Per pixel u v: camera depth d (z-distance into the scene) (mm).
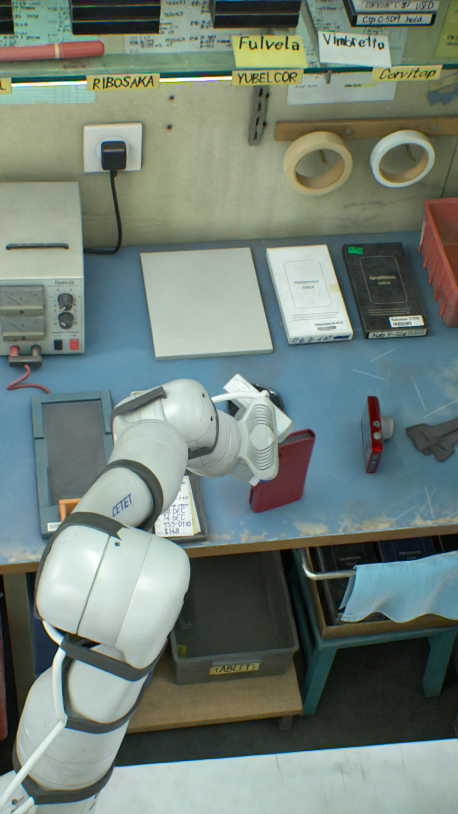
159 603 932
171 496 1117
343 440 1782
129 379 1817
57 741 1060
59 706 1007
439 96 1839
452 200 1971
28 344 1802
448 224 2003
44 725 1063
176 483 1124
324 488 1730
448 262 2008
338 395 1831
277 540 1674
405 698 2427
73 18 1372
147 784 1598
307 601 2257
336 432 1790
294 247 1980
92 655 971
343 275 1979
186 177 1889
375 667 2462
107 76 1353
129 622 933
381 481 1744
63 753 1067
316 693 2333
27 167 1826
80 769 1086
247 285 1935
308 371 1854
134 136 1799
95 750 1069
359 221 2019
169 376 1827
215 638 2321
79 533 942
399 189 1976
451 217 1993
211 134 1830
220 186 1914
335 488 1731
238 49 1396
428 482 1750
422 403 1835
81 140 1802
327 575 1694
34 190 1798
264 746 2345
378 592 1715
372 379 1855
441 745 1663
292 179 1845
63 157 1822
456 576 1745
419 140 1831
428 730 2391
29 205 1779
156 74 1361
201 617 2345
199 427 1228
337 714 2395
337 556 2244
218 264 1957
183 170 1877
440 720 2405
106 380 1813
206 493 1709
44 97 1731
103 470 1084
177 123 1804
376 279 1953
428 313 1944
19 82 1345
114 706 1021
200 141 1837
